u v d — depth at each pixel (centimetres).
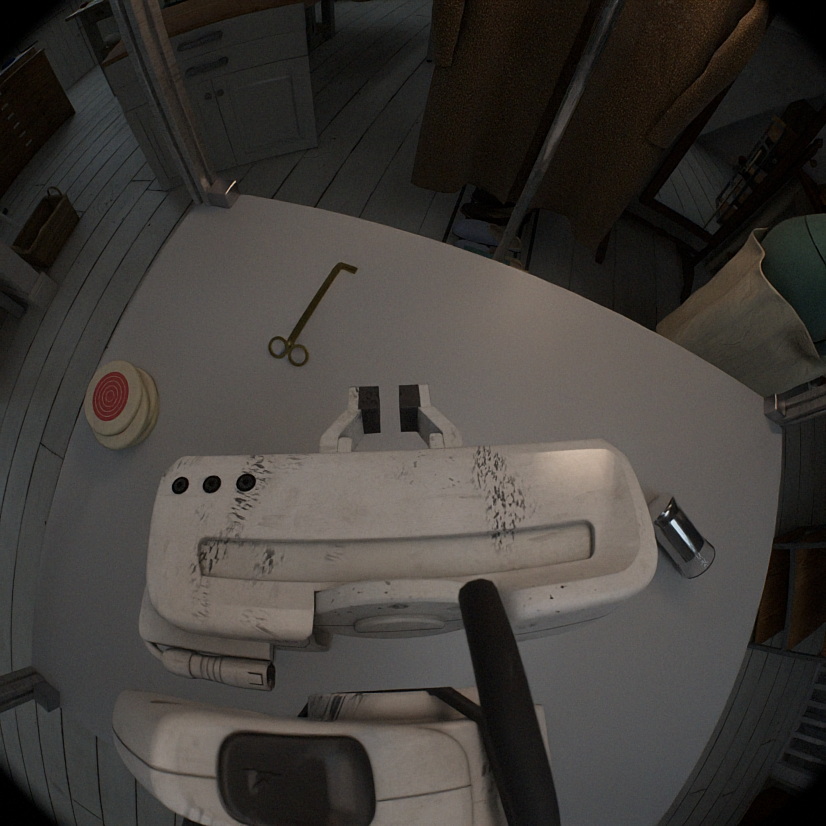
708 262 153.1
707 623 45.0
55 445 108.0
